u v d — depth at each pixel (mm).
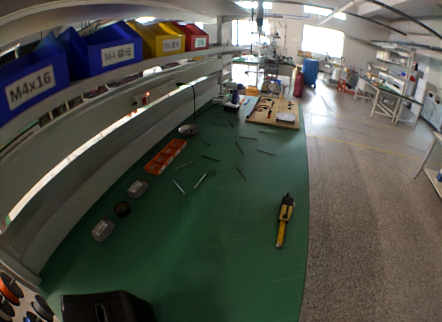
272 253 425
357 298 730
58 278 255
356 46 7276
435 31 2397
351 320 605
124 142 731
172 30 483
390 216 1258
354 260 989
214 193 611
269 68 3883
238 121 1090
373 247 1040
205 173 689
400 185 1591
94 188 503
